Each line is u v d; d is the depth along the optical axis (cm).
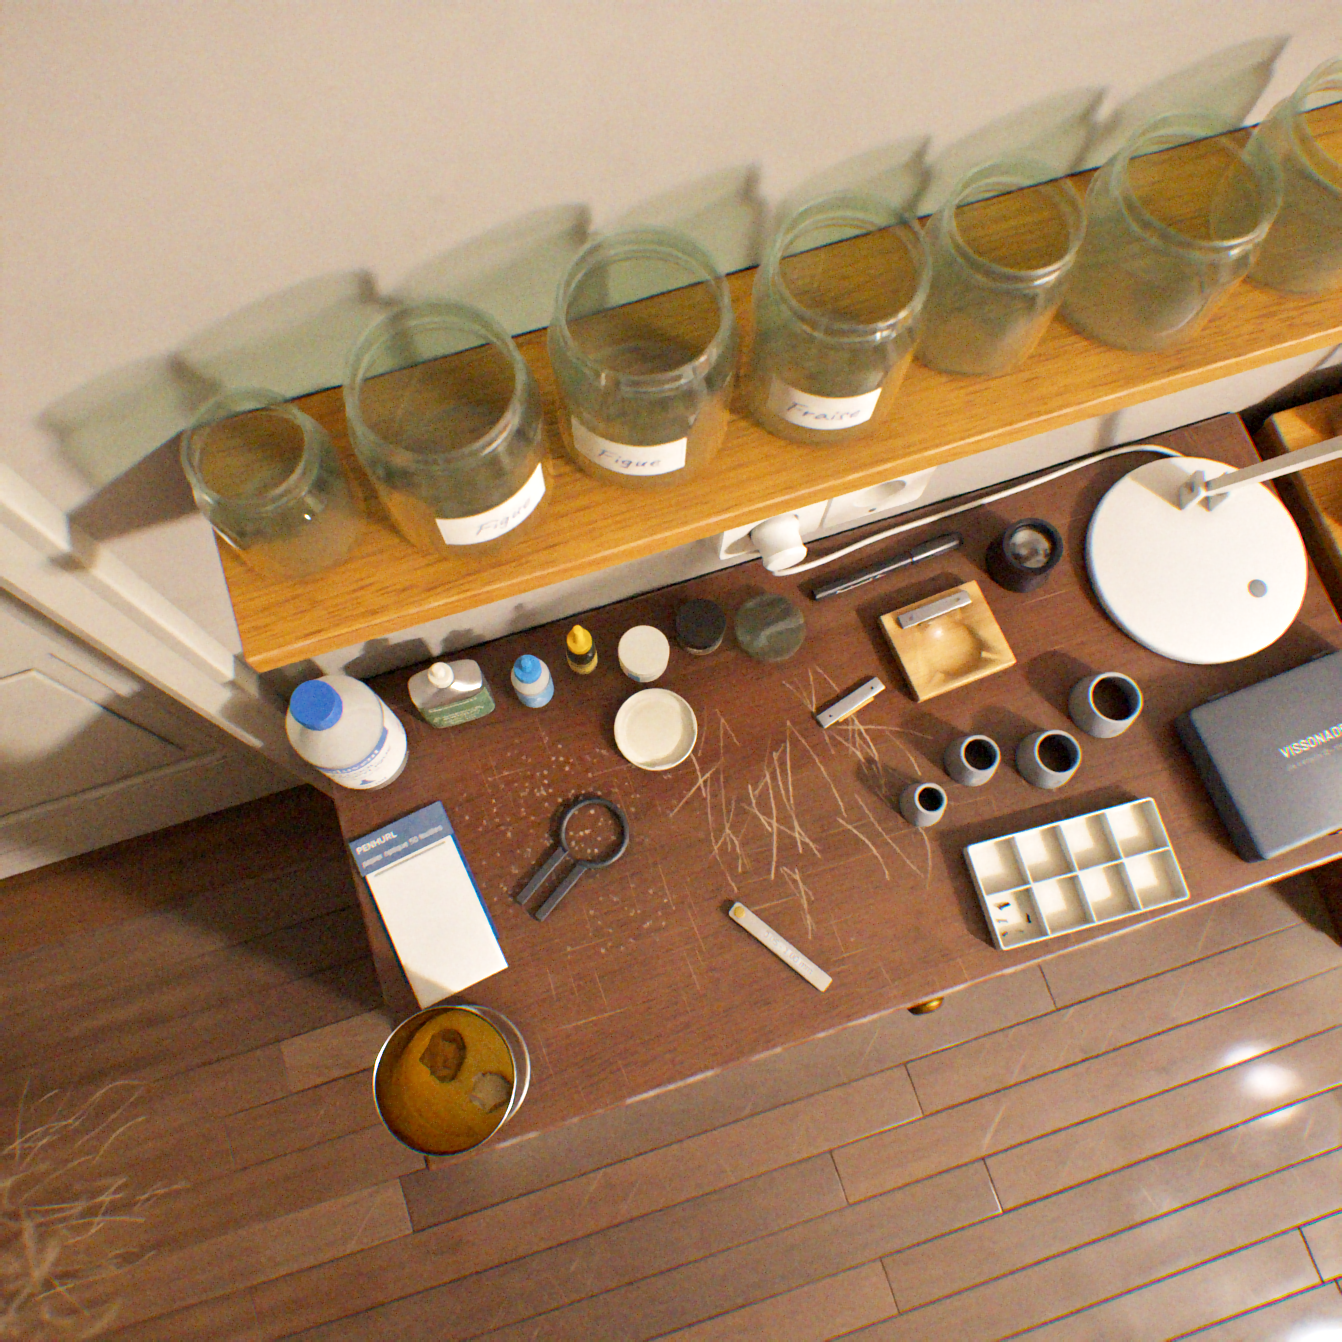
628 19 44.6
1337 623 106.3
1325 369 109.7
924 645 105.0
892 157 58.0
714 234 59.3
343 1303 160.0
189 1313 159.7
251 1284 160.7
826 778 102.9
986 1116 165.9
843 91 52.2
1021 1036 168.7
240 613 57.8
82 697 121.8
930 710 104.4
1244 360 61.5
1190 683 105.0
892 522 109.2
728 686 105.1
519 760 103.4
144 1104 166.9
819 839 101.5
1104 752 103.4
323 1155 165.0
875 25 48.9
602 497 59.3
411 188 49.4
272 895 174.4
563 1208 163.1
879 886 100.4
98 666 113.4
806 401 55.3
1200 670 105.3
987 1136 165.2
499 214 52.7
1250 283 62.3
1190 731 101.6
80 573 67.6
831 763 103.2
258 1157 165.0
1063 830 99.9
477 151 48.6
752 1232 162.1
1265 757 99.5
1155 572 105.6
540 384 61.0
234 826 177.2
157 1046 169.0
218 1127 166.1
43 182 42.9
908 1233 162.0
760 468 59.7
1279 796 98.6
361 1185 164.0
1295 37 58.7
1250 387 107.8
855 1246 161.6
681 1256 161.4
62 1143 165.5
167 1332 159.1
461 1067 96.4
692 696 104.9
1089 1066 167.6
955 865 100.9
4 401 54.0
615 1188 163.7
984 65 53.5
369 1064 168.2
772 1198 163.3
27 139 40.9
